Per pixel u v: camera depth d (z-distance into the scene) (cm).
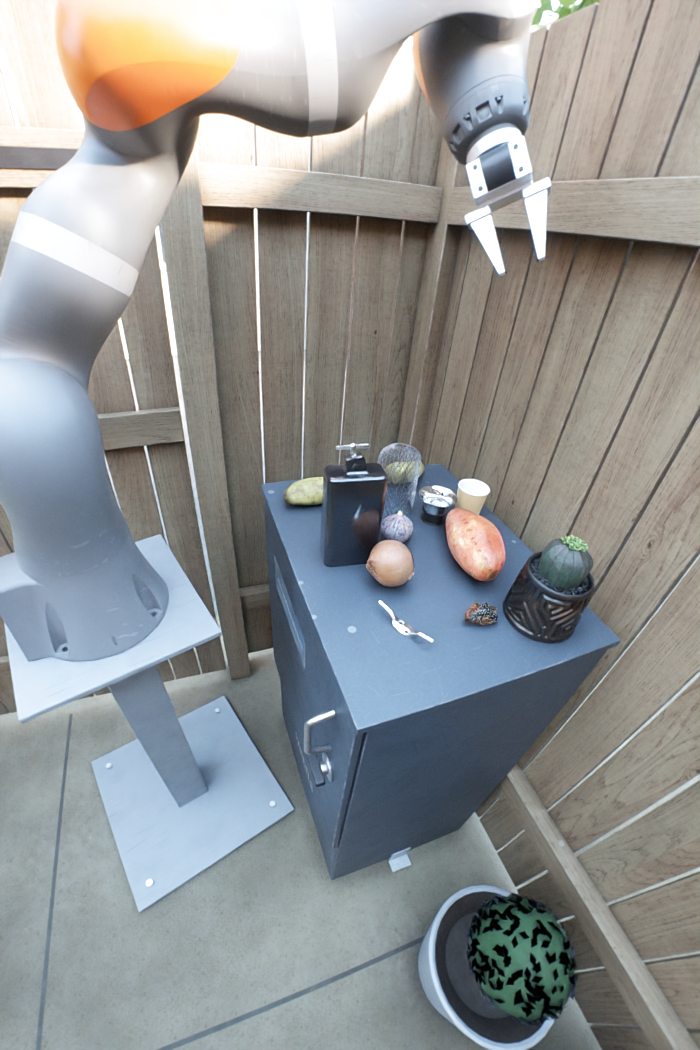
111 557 62.2
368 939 102.1
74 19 31.6
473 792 95.2
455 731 62.7
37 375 46.1
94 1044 82.4
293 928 103.0
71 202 39.6
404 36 38.1
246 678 164.4
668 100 46.7
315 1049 85.0
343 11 37.0
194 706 153.0
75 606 61.4
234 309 91.7
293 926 103.4
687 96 45.3
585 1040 87.4
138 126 39.4
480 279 86.4
